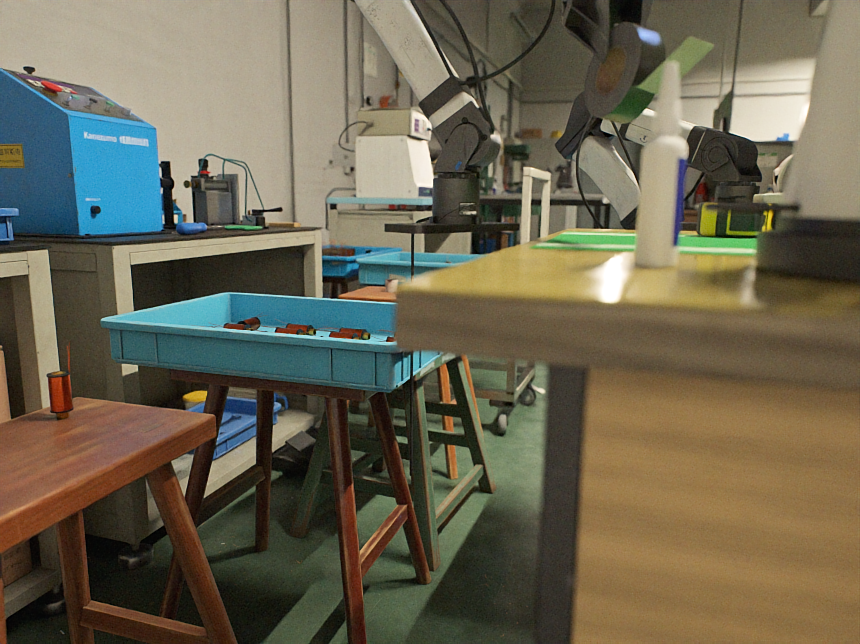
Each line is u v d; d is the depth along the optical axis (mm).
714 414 299
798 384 259
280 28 3706
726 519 305
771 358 260
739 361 264
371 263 2338
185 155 3019
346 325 1369
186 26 2969
